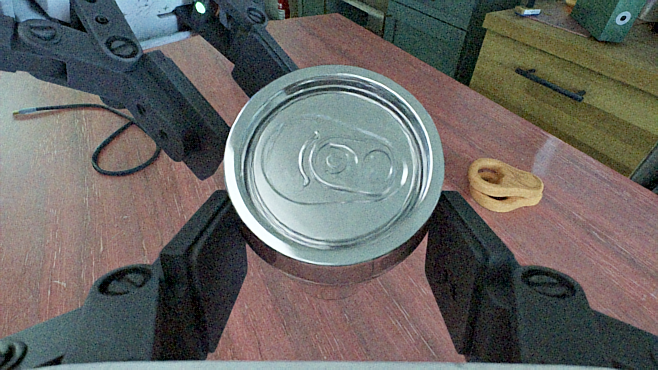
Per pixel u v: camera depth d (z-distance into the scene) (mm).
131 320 58
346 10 2129
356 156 96
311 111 102
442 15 1408
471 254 77
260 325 328
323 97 104
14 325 319
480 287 77
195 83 690
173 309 70
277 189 94
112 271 71
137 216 423
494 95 961
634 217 457
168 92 120
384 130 100
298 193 94
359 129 101
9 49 104
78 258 375
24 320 322
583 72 752
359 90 105
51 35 107
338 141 98
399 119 103
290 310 340
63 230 403
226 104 633
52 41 108
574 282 67
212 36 167
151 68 119
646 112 678
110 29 115
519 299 63
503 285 75
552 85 776
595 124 763
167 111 119
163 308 69
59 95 633
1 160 491
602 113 745
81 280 356
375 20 2177
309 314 338
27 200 436
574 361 50
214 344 86
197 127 121
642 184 852
